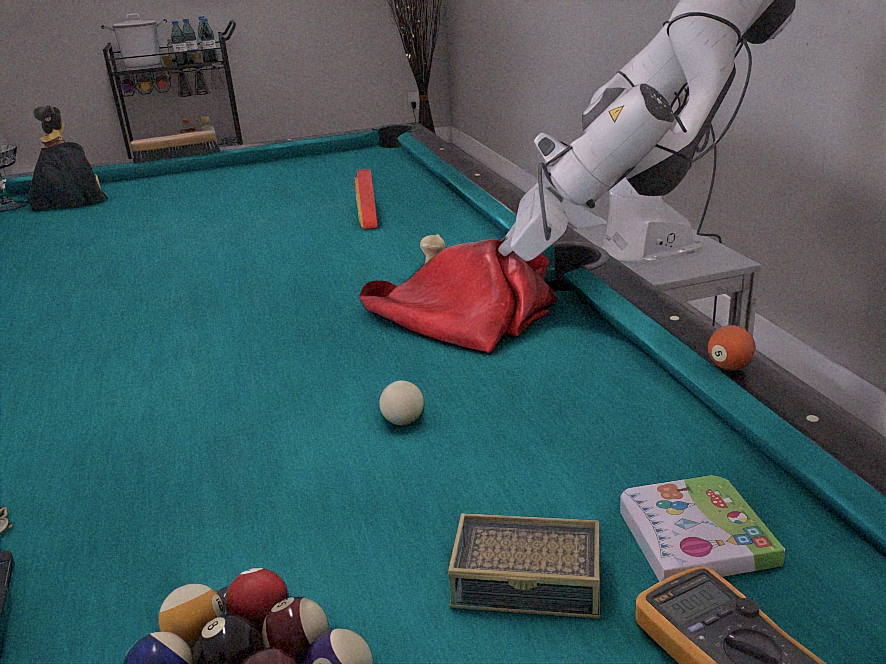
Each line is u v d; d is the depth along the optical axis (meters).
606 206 3.606
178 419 1.097
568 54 3.690
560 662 0.693
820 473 0.835
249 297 1.461
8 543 0.886
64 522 0.912
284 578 0.808
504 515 0.872
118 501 0.941
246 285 1.514
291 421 1.073
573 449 0.972
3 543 0.886
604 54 3.368
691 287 1.705
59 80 4.838
